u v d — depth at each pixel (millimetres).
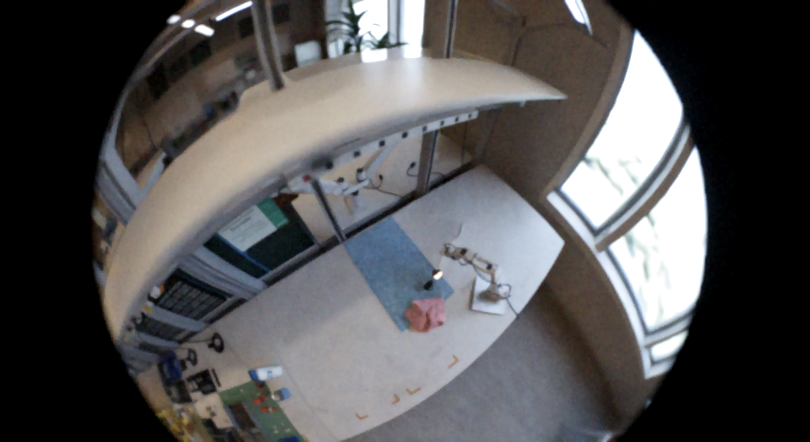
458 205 1154
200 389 376
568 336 1295
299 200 1167
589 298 1088
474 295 850
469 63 483
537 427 756
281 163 164
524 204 1178
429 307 795
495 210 1141
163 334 403
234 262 672
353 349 728
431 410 1079
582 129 708
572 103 669
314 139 179
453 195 1196
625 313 661
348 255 973
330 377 646
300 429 454
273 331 734
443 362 698
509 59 651
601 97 450
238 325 715
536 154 1141
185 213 129
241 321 731
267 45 225
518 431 796
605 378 753
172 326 474
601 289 943
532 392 1040
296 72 482
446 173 1309
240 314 751
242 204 461
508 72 504
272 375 541
